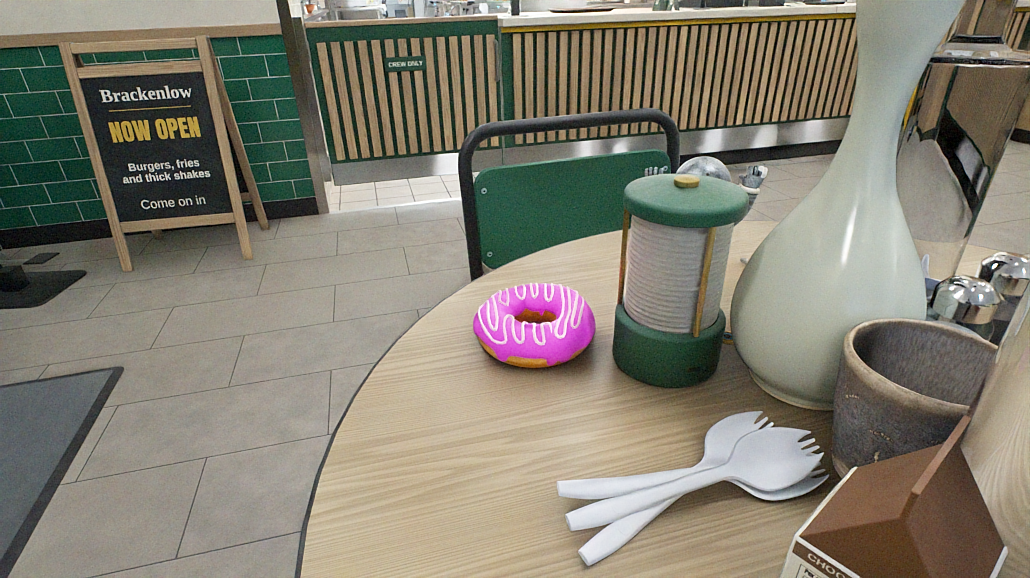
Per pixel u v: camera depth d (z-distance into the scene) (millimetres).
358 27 2645
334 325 1953
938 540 187
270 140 2734
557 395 413
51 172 2558
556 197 902
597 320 505
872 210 331
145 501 1281
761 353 376
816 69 3360
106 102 2188
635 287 403
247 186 2621
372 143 2901
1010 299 475
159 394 1633
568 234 927
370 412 401
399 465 355
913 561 182
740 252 626
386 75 2775
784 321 356
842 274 334
